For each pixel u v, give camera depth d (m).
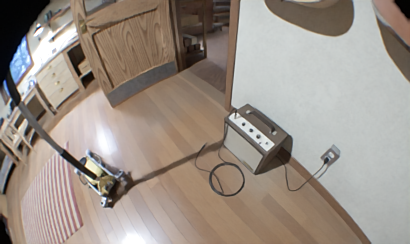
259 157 0.834
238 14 0.606
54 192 0.820
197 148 1.124
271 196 0.957
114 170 1.004
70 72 1.214
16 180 0.704
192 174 1.021
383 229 0.516
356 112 0.484
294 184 1.000
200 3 1.820
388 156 0.410
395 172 0.389
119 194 0.914
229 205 0.925
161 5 0.854
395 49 0.165
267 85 0.833
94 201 0.862
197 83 1.531
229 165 1.063
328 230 0.817
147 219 0.849
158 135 1.176
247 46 0.744
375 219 0.575
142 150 1.102
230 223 0.867
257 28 0.610
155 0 0.776
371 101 0.392
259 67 0.789
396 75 0.226
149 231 0.811
